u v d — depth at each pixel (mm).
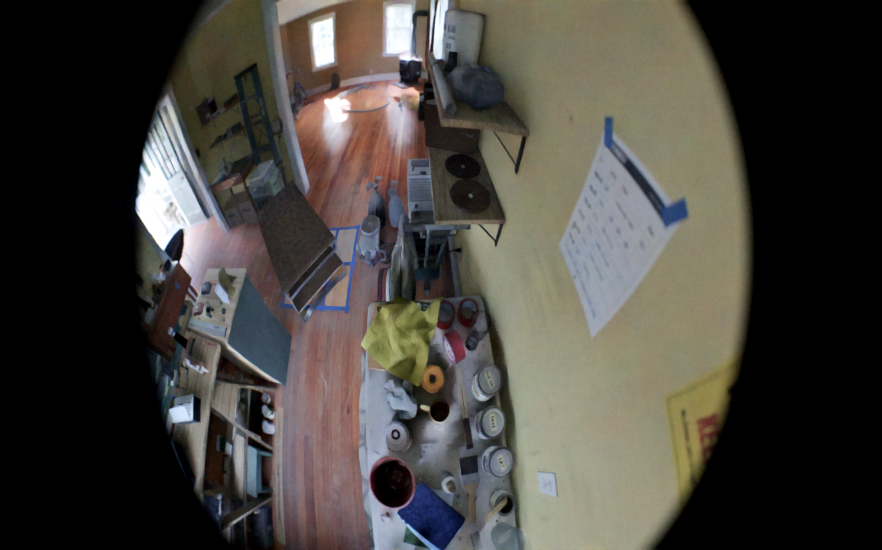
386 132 3526
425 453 668
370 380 805
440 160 1018
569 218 444
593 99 304
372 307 992
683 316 138
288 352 1389
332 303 1744
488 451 638
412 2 4224
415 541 446
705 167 93
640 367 212
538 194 583
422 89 5150
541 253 582
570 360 425
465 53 862
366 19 4311
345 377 1421
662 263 185
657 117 161
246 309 901
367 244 1798
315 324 1607
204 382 461
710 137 76
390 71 5637
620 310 280
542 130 522
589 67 289
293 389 1254
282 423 1065
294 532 596
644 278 224
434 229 1018
